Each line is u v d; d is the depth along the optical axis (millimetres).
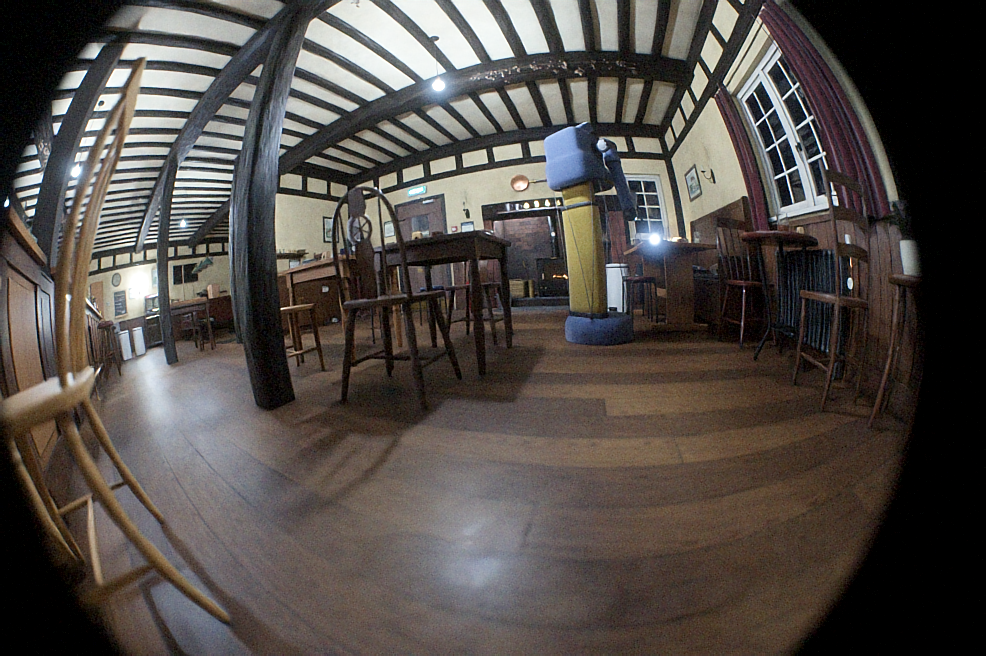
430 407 1250
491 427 1027
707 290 2107
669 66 1484
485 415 1129
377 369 1901
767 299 989
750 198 1313
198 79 1128
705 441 647
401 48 1946
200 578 255
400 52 2016
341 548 481
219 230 6535
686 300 2038
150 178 2209
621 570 349
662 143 3326
